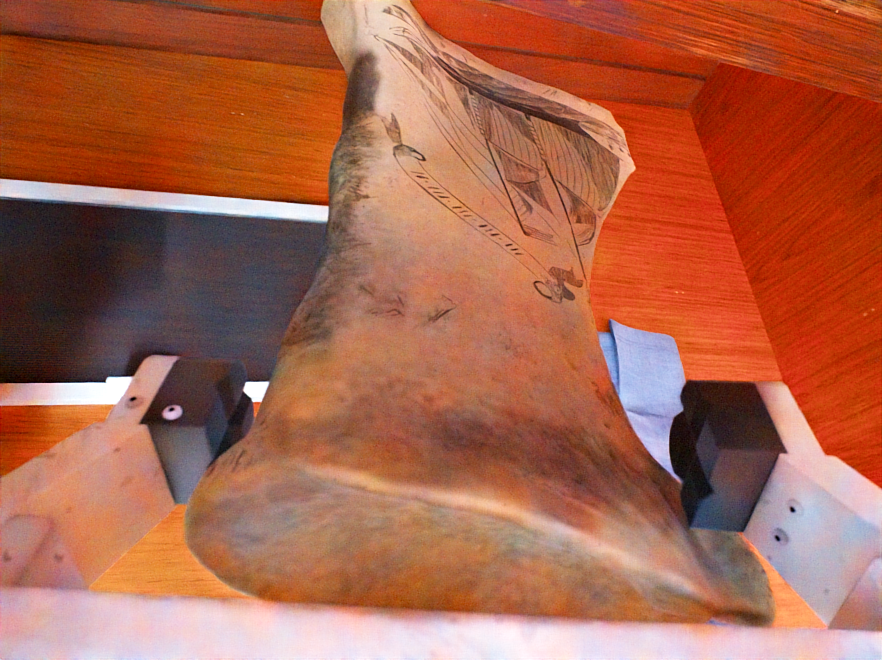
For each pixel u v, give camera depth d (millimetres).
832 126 594
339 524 94
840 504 84
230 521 88
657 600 89
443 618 63
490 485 82
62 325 431
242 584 96
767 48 356
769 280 650
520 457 92
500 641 60
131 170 501
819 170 604
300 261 508
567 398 117
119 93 529
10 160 472
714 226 697
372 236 132
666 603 89
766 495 95
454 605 109
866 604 75
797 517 91
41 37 533
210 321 462
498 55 658
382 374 101
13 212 455
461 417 96
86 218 467
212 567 93
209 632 60
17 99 497
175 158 518
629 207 667
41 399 399
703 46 351
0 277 428
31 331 423
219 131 544
